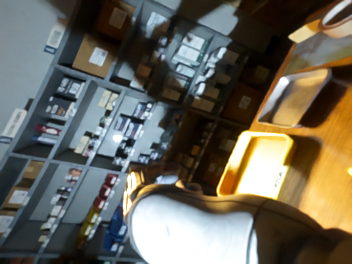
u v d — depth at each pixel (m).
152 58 1.751
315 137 0.484
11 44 1.851
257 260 0.089
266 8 2.358
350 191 0.383
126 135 1.765
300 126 0.525
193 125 2.341
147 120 1.759
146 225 0.124
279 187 0.503
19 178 1.962
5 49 1.845
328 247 0.078
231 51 1.922
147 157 2.127
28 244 1.745
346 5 0.539
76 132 2.031
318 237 0.082
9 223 1.665
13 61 1.866
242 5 2.282
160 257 0.121
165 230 0.116
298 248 0.082
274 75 2.032
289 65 0.685
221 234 0.097
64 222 2.110
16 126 1.522
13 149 1.543
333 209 0.395
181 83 1.867
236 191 0.641
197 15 2.228
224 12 2.301
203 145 1.942
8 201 1.631
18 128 1.527
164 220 0.117
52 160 1.605
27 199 1.602
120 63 1.871
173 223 0.113
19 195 1.633
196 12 2.222
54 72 1.572
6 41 1.841
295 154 0.511
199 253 0.104
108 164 1.910
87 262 2.220
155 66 1.841
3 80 1.864
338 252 0.073
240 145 0.675
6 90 1.876
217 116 1.926
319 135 0.478
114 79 1.969
